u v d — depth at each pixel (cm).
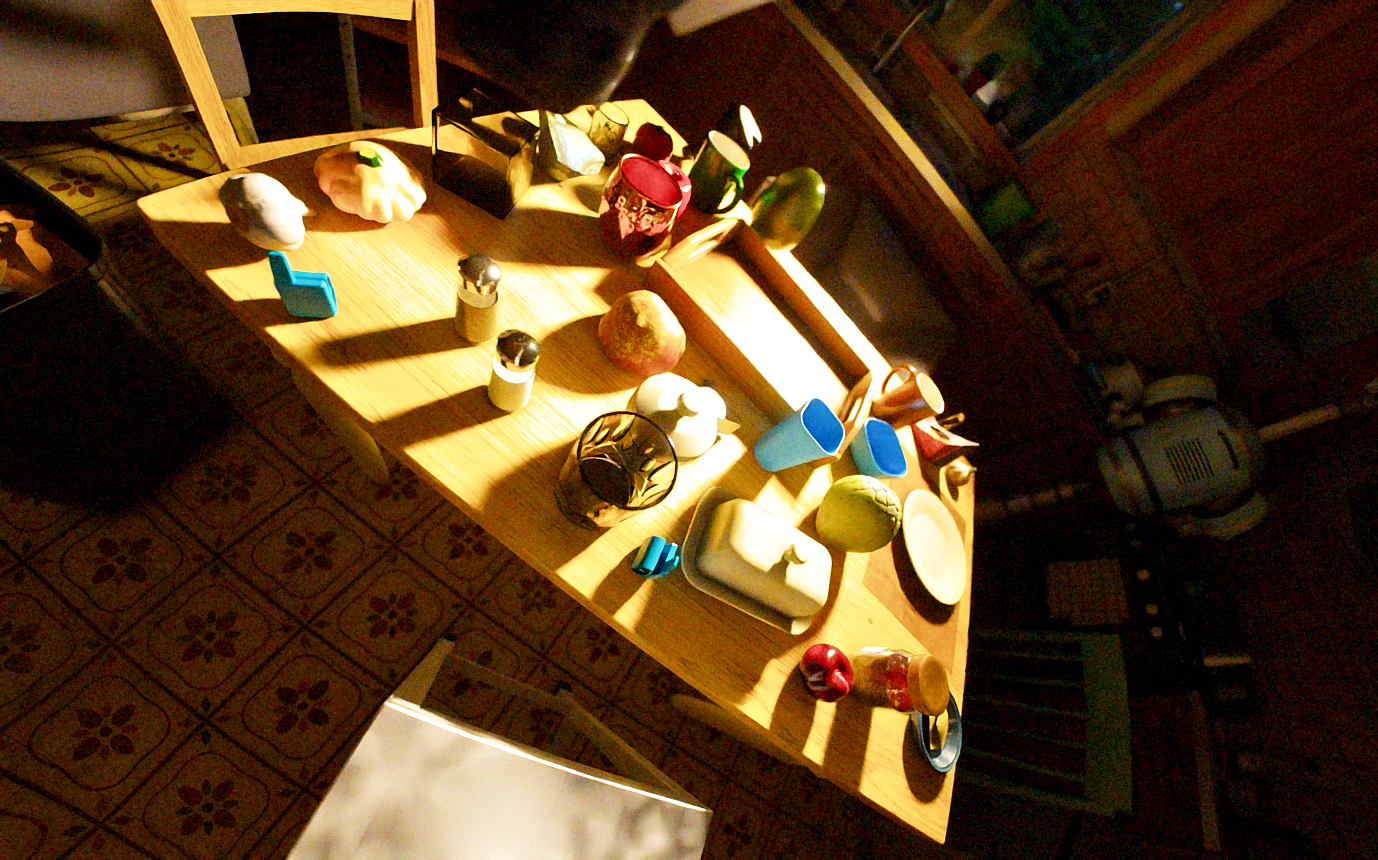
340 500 80.5
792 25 120.7
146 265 72.1
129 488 57.8
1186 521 161.5
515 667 87.3
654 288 47.4
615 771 90.0
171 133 81.5
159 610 58.4
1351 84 75.0
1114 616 137.1
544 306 39.3
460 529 91.6
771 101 140.0
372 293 30.6
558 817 28.2
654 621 33.8
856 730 41.4
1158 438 109.7
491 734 30.4
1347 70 74.2
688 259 51.6
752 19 124.8
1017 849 86.4
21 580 48.0
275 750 60.8
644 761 46.0
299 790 60.5
